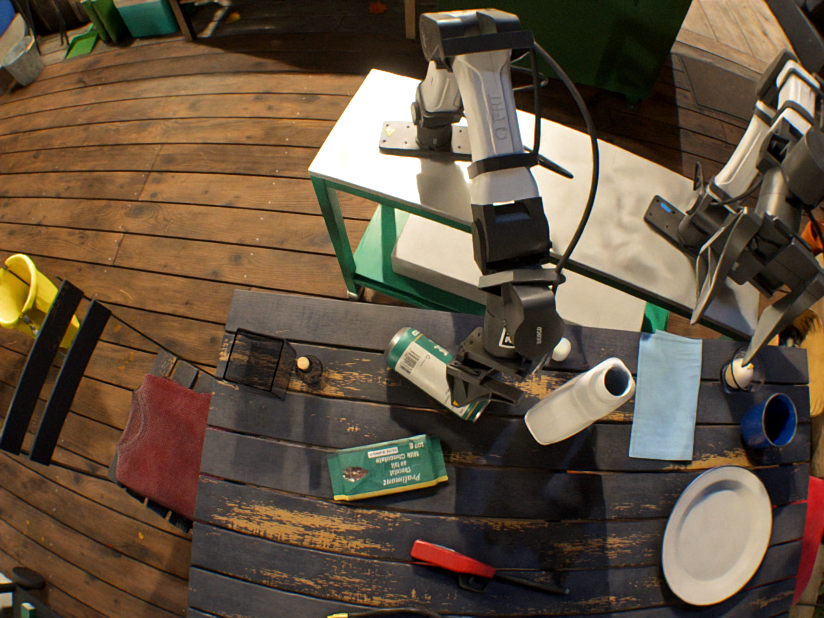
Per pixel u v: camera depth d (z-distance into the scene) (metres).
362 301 1.562
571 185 0.878
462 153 0.891
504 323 0.522
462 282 1.234
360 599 0.626
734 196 0.666
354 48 1.965
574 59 1.673
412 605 0.622
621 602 0.608
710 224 0.712
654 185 0.881
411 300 1.335
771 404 0.677
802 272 0.345
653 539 0.642
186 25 1.941
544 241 0.518
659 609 0.596
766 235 0.374
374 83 0.972
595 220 0.852
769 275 0.406
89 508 1.305
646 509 0.660
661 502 0.662
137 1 1.849
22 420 0.705
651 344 0.747
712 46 2.057
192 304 1.559
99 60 2.079
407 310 0.779
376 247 1.373
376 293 1.564
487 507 0.673
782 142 0.403
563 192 0.873
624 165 0.897
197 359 1.494
